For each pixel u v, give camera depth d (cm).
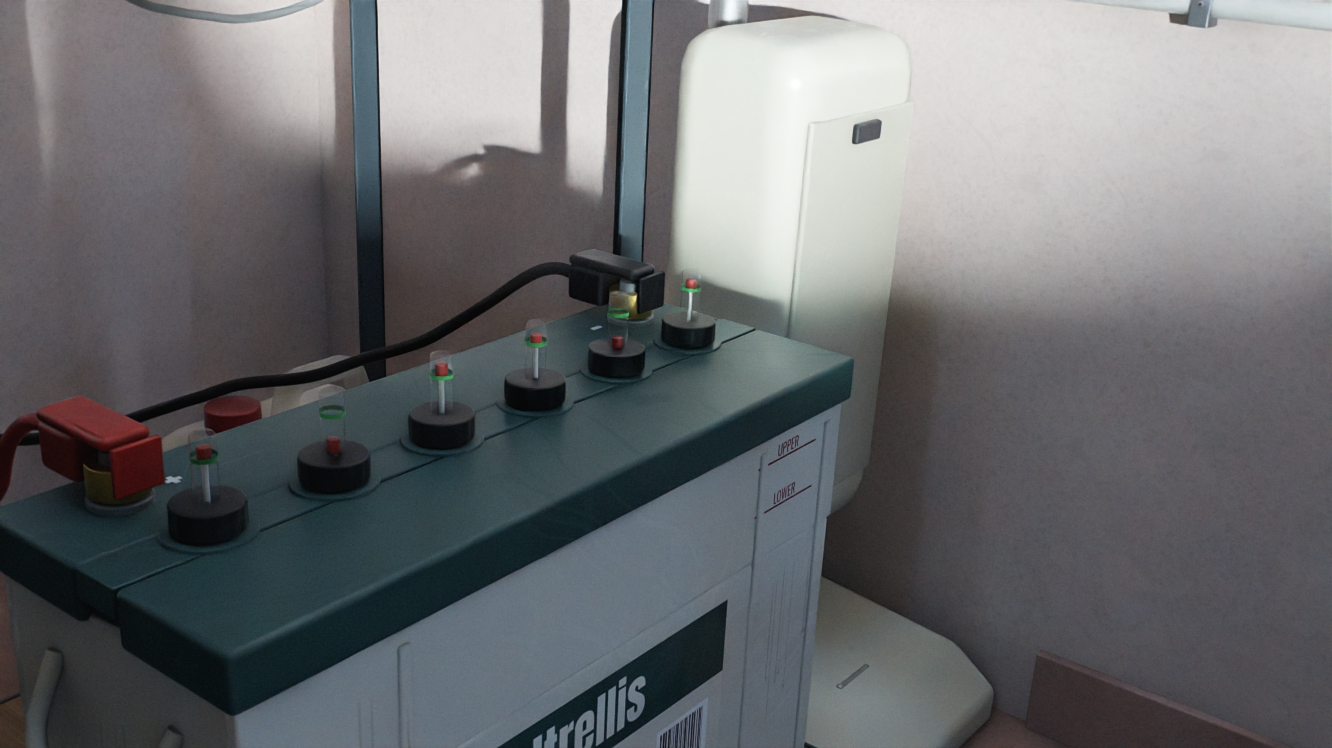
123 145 161.9
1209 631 126.5
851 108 114.9
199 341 177.0
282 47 175.7
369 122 130.2
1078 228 124.3
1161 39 115.9
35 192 154.9
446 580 69.6
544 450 80.9
